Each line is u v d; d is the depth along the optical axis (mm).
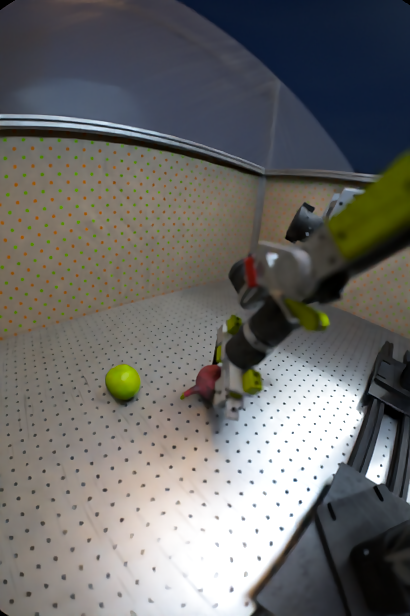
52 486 210
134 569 143
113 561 146
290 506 224
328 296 204
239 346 299
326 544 149
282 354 559
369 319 795
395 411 368
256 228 1076
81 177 477
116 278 686
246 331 289
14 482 194
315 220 315
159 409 373
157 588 128
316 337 650
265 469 279
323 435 333
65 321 608
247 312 775
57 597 91
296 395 425
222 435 334
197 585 135
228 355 315
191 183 731
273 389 441
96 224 566
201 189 773
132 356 502
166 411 371
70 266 560
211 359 521
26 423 287
